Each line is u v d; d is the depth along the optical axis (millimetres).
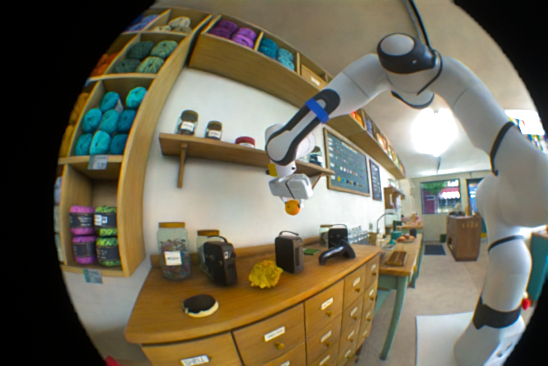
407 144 2221
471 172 2963
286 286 366
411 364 509
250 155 581
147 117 246
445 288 1324
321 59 824
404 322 1032
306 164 759
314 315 359
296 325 312
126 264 176
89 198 139
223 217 605
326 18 439
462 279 1319
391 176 2807
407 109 1303
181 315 174
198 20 222
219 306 240
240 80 627
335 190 1213
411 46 113
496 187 110
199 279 350
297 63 657
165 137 312
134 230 261
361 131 1284
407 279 718
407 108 1285
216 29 289
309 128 337
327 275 434
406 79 180
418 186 4553
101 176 176
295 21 468
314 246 880
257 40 453
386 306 1408
